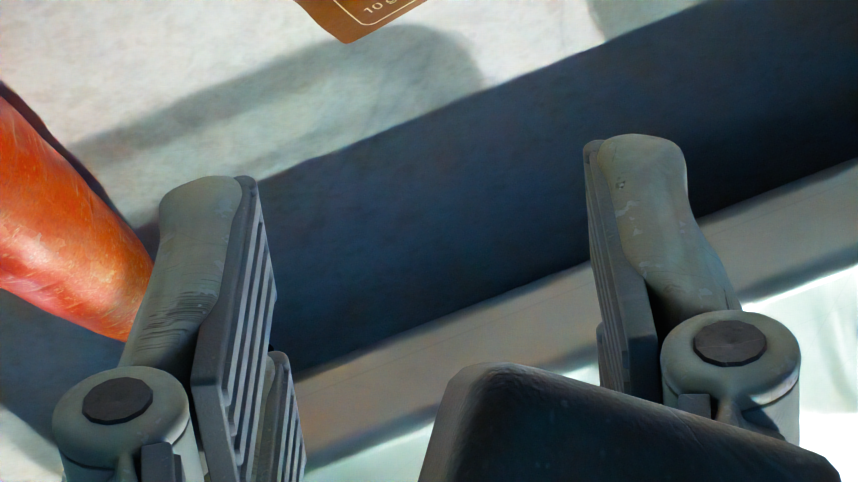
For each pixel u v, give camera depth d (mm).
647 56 503
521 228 558
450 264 565
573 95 509
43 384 561
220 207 260
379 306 574
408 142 507
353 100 485
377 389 513
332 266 549
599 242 249
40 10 428
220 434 235
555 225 562
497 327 511
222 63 460
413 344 515
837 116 552
